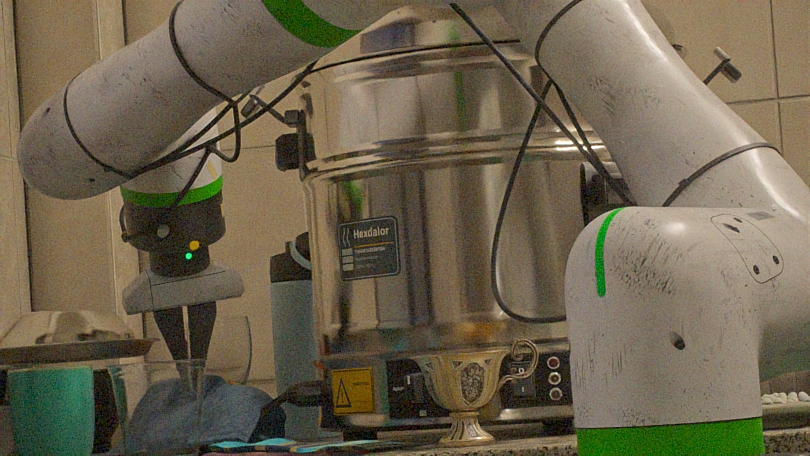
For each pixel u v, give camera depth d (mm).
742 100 2572
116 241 2645
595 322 1497
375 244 2074
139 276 2156
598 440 1498
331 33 1752
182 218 2088
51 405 1955
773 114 2563
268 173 2693
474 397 1926
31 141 1958
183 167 2069
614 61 1744
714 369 1478
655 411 1472
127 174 1945
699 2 2588
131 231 2115
